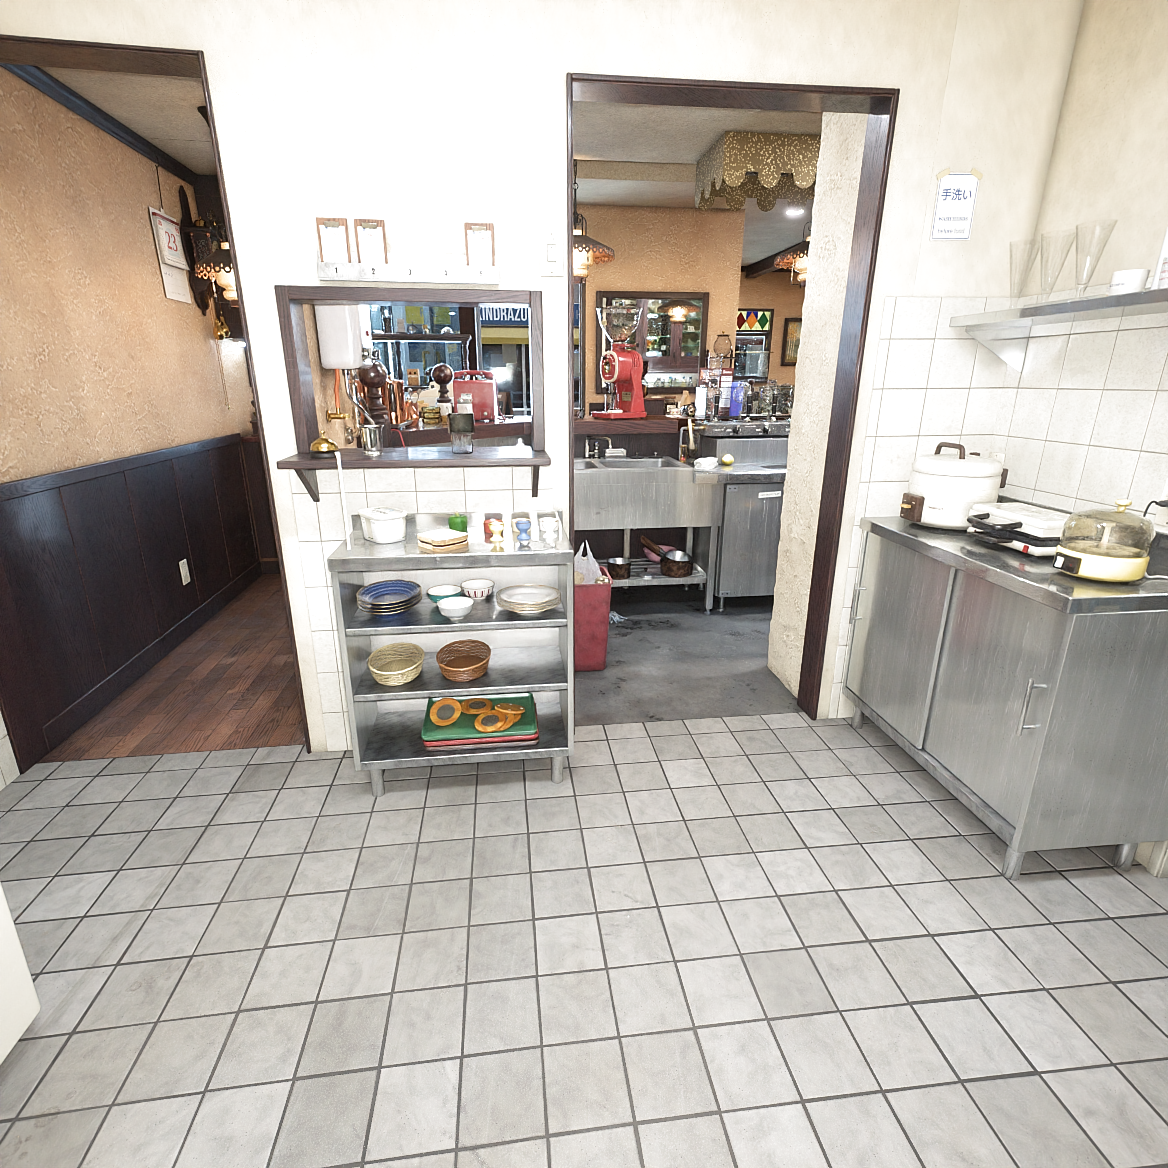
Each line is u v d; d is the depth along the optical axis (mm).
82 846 1835
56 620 2343
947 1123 1161
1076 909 1620
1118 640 1473
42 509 2296
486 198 1819
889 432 2171
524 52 1728
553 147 1801
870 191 1982
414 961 1467
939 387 2145
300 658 2163
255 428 4039
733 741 2341
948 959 1480
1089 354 1857
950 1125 1158
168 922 1577
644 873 1723
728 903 1627
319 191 1766
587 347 5109
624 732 2400
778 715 2522
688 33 1761
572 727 2006
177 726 2446
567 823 1913
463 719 2111
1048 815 1610
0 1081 1236
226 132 1702
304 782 2109
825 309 2318
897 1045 1291
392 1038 1301
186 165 3413
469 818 1935
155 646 2967
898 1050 1282
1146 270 1572
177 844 1836
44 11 1590
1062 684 1492
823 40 1806
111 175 2821
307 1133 1144
